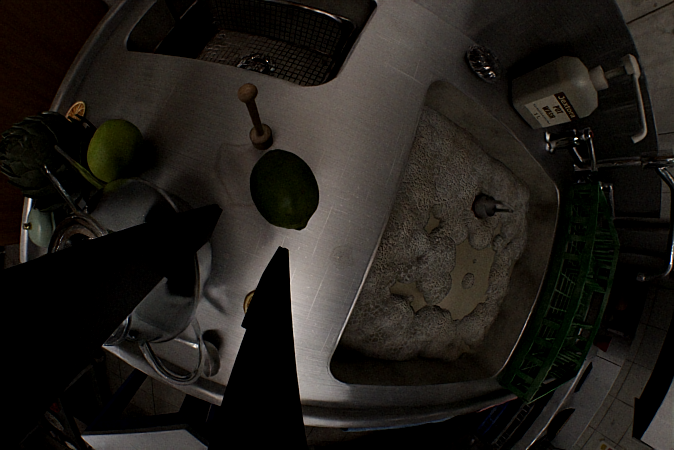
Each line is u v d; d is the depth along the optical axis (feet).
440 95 0.990
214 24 1.064
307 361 0.786
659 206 0.667
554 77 0.609
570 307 0.856
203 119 0.662
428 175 1.126
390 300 1.138
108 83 0.522
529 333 1.093
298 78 1.346
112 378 2.727
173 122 0.635
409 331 1.149
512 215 1.308
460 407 0.947
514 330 1.171
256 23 1.125
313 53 1.352
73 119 0.353
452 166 1.156
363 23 0.948
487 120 0.984
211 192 0.688
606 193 1.206
